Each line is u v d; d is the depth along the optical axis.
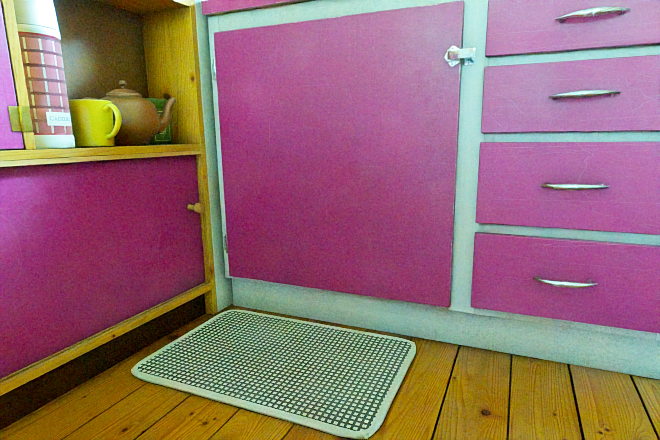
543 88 0.798
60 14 0.903
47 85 0.740
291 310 1.180
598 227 0.807
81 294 0.837
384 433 0.712
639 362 0.865
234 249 1.160
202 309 1.184
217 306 1.202
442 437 0.701
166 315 1.061
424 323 1.032
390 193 0.955
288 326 1.096
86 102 0.818
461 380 0.862
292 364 0.920
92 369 0.881
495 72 0.825
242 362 0.931
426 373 0.889
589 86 0.769
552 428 0.720
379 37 0.898
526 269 0.873
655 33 0.718
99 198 0.858
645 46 0.740
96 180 0.849
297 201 1.053
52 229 0.775
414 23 0.866
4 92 0.674
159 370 0.896
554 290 0.860
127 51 1.060
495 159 0.855
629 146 0.763
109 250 0.888
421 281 0.967
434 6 0.845
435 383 0.853
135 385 0.858
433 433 0.721
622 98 0.754
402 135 0.920
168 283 1.047
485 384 0.848
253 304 1.228
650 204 0.768
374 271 1.008
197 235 1.131
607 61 0.752
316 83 0.974
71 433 0.725
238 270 1.169
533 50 0.793
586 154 0.792
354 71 0.934
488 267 0.902
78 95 0.952
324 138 0.992
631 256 0.795
